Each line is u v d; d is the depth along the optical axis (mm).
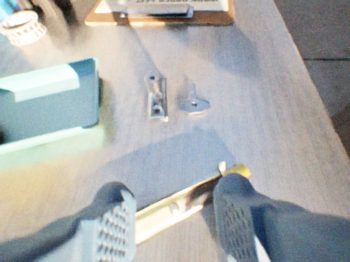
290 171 131
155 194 129
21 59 232
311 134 145
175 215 111
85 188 135
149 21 253
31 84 192
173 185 132
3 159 153
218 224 83
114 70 206
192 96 172
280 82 178
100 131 162
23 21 265
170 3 275
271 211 56
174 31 240
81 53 229
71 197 132
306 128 149
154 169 139
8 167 149
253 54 204
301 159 135
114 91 188
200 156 142
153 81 148
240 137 149
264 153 140
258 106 164
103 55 223
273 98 168
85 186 136
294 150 139
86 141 157
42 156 152
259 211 57
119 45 232
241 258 64
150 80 149
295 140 144
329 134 144
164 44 226
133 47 227
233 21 240
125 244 75
